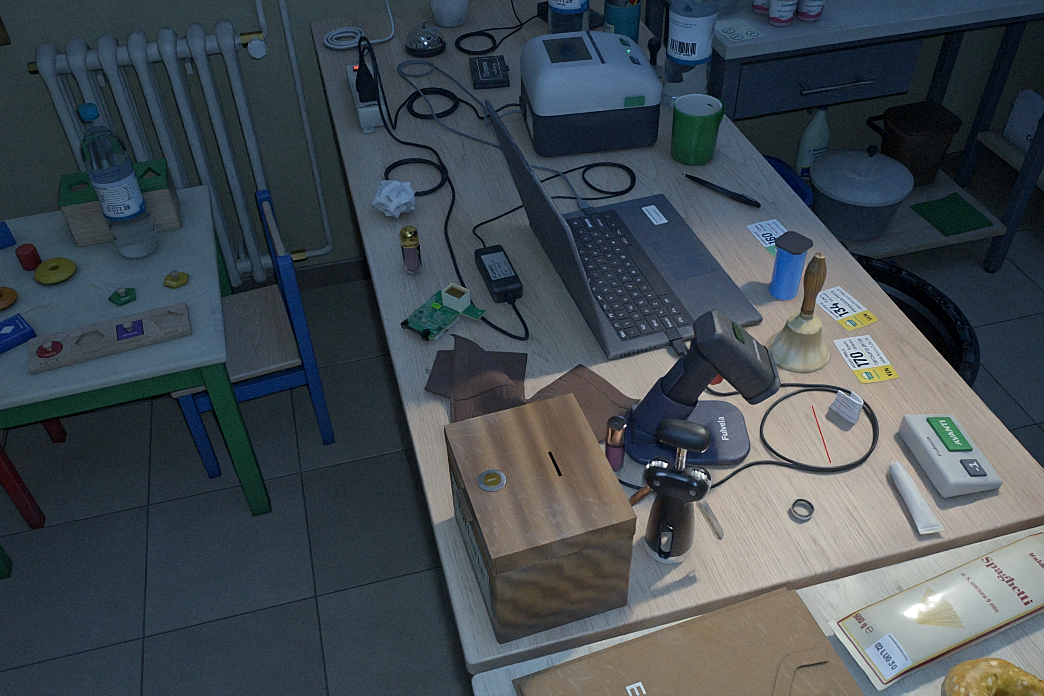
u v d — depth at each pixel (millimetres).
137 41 1899
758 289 1319
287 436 2157
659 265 1345
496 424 934
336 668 1723
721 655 890
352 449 2122
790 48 1854
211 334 1700
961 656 898
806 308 1162
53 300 1785
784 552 991
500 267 1325
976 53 2639
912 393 1160
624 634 946
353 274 2565
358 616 1803
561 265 1263
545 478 881
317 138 2278
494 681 890
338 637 1770
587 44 1569
